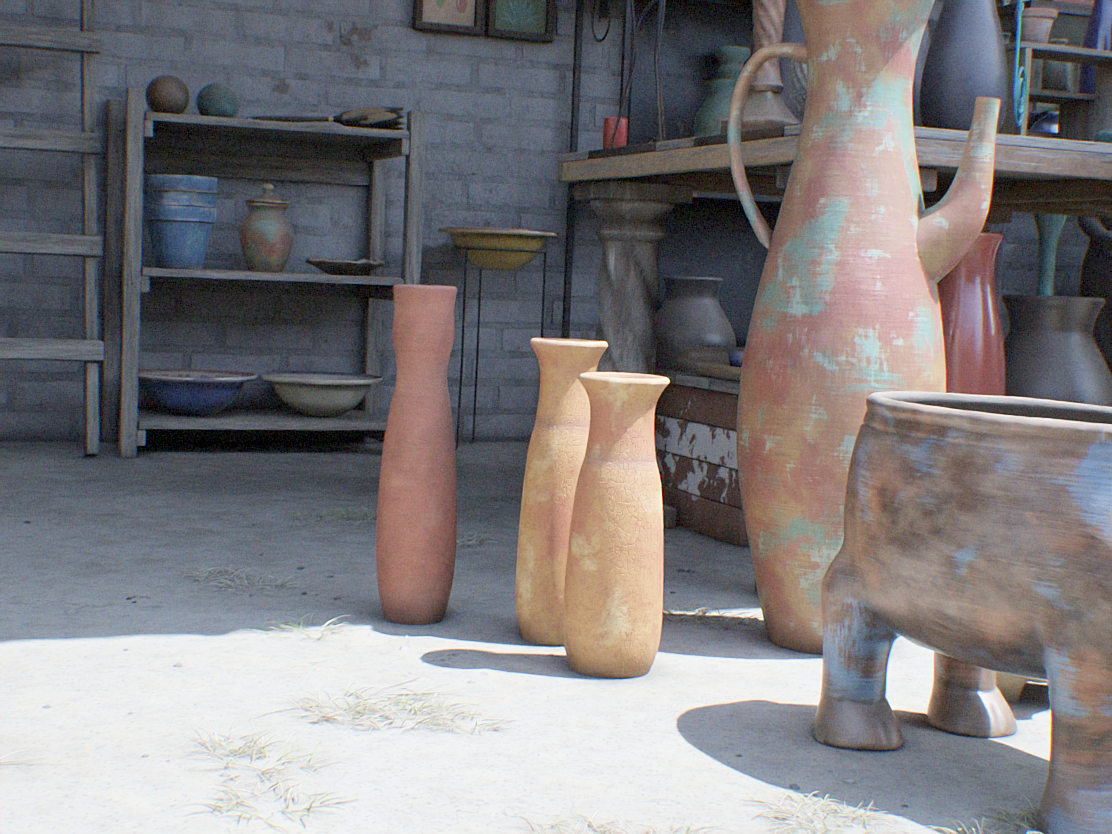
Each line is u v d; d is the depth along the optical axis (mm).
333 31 5175
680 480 3795
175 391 4756
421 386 2600
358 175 5217
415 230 4884
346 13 5182
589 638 2321
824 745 2039
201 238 4781
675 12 5531
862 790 1863
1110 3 3503
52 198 4907
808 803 1787
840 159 2478
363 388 4977
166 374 5002
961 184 2487
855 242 2454
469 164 5375
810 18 2508
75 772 1807
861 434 2052
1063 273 6289
